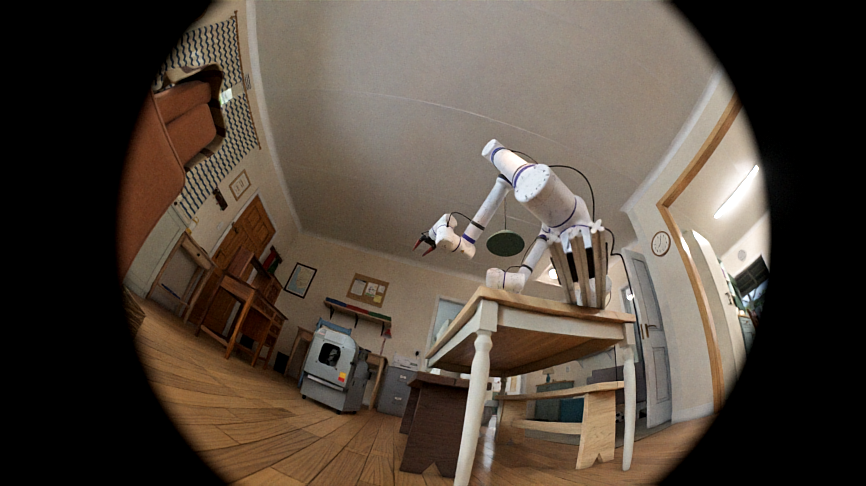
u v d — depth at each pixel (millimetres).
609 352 2734
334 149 2638
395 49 1654
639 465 408
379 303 3701
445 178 2755
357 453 674
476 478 607
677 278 1465
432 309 3840
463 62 1689
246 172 2296
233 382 811
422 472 604
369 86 1970
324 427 895
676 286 1455
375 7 1325
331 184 3122
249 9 1083
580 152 2112
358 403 1722
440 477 593
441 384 798
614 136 1848
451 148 2426
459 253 1364
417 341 3462
